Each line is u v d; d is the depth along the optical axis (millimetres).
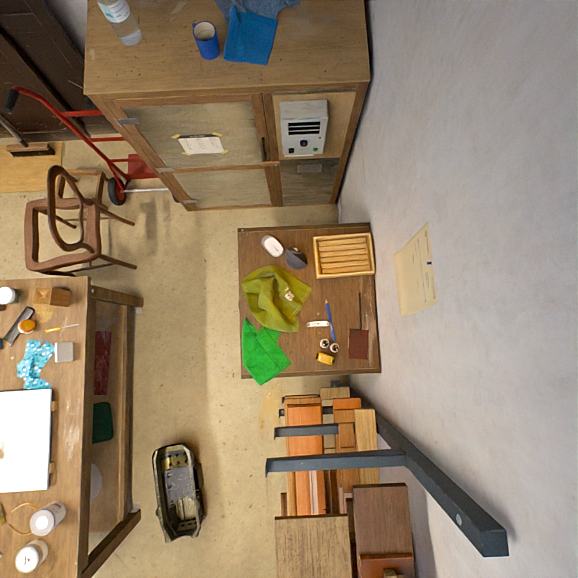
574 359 452
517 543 593
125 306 2381
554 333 485
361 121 1680
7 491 1629
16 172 2676
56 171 1777
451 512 690
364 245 1546
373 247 1558
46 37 1975
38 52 2059
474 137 669
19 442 1659
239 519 2341
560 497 488
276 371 1491
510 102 556
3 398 1687
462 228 734
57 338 1767
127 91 1342
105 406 2271
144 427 2424
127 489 2267
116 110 1454
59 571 1619
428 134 887
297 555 924
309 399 1630
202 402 2446
